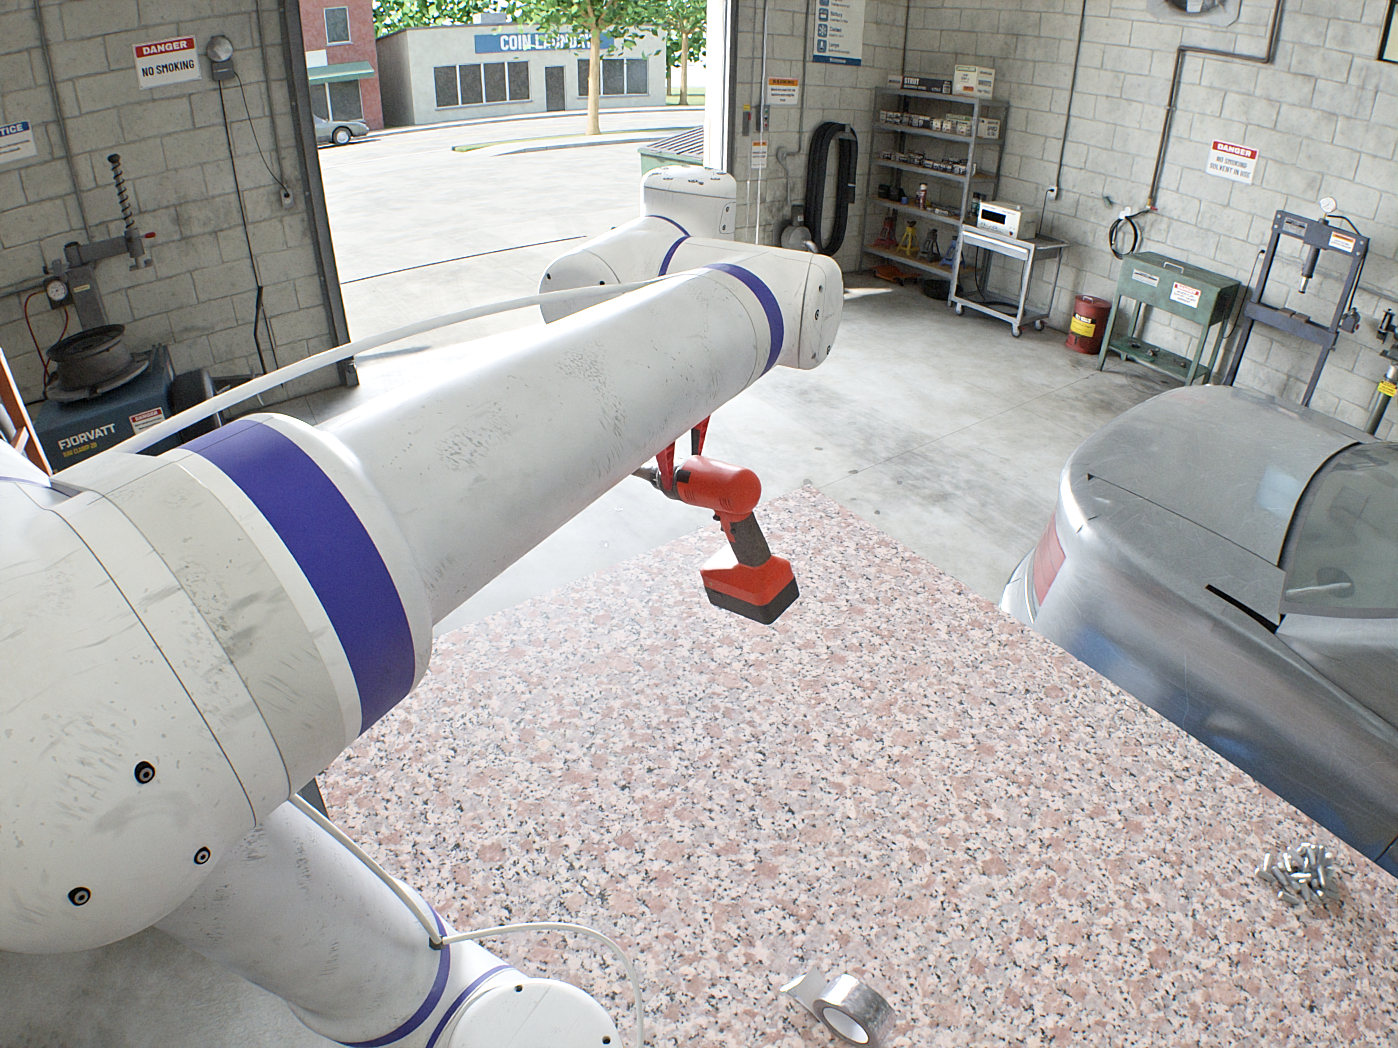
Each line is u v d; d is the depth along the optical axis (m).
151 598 0.167
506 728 1.192
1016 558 3.112
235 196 3.603
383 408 0.278
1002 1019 0.784
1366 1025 0.688
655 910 0.929
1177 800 1.051
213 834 0.177
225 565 0.185
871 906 0.934
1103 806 1.054
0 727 0.127
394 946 0.501
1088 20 4.552
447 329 5.445
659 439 0.407
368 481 0.234
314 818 0.380
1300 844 0.950
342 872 0.447
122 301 3.454
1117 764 1.123
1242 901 0.883
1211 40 3.903
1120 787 1.083
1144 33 4.260
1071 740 1.173
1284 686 1.133
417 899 0.580
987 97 5.337
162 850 0.157
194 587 0.176
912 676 1.312
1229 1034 0.722
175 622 0.169
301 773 0.209
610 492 3.497
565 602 1.470
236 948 0.363
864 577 1.556
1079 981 0.816
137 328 3.577
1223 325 4.546
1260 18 3.577
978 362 5.075
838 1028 0.775
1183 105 4.261
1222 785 1.067
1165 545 1.406
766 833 1.038
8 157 2.717
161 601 0.169
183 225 3.492
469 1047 0.523
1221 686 1.235
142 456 0.212
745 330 0.480
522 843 1.008
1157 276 4.450
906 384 4.672
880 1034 0.721
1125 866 0.958
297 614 0.198
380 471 0.252
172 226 3.454
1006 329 5.757
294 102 3.535
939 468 3.761
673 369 0.405
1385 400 3.608
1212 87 4.041
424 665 0.255
